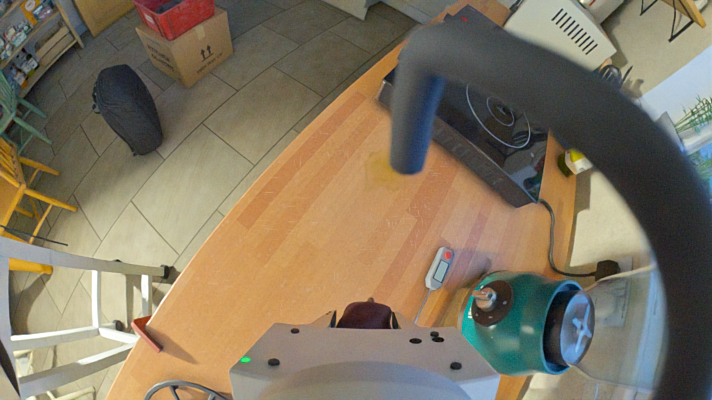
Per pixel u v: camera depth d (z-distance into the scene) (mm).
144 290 729
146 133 952
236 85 1351
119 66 730
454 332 147
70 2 797
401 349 127
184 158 1139
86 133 991
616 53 554
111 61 1176
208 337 260
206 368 244
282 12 1671
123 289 845
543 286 251
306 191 358
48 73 954
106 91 656
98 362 352
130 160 1047
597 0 577
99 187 946
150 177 1058
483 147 383
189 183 1109
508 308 258
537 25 559
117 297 820
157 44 968
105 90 653
